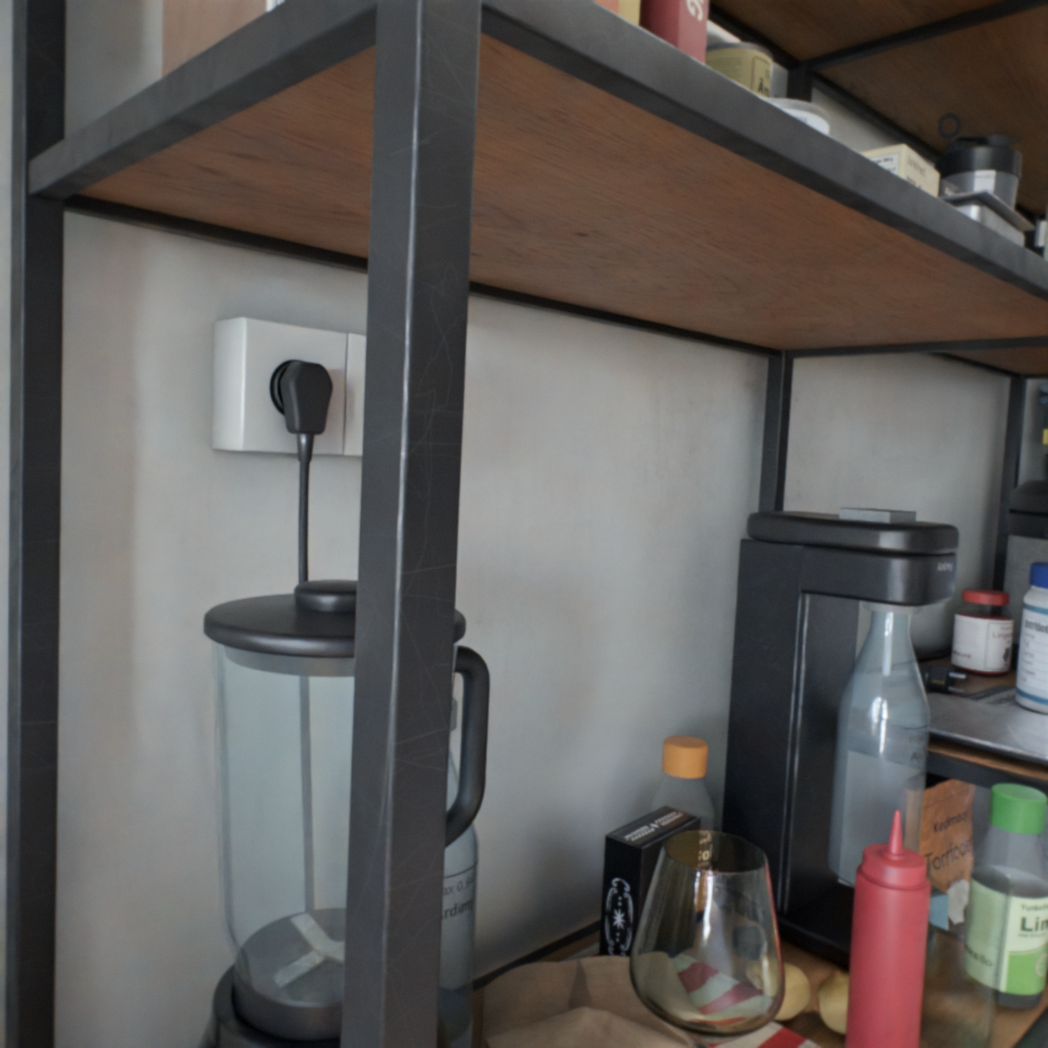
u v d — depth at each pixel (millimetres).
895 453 1354
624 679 954
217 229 578
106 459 574
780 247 563
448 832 578
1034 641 1105
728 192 456
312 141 410
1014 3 871
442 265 258
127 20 560
